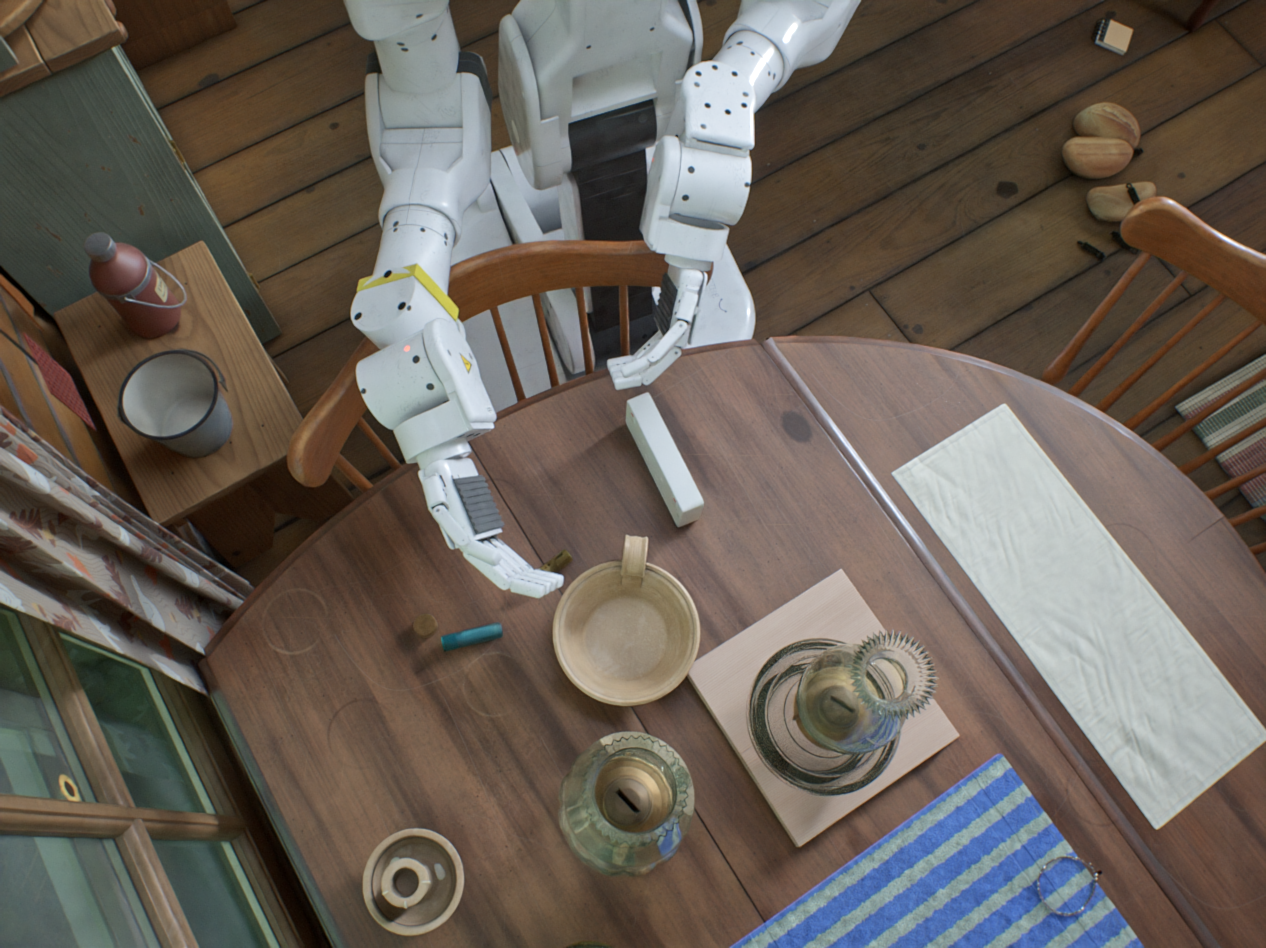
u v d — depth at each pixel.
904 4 2.500
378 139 1.116
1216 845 1.133
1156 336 2.197
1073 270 2.248
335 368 2.125
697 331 1.748
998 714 1.178
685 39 1.160
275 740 1.150
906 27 2.475
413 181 1.087
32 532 0.856
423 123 1.126
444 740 1.155
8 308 1.575
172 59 2.392
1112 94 2.419
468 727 1.160
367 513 1.245
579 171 1.331
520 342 1.733
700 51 1.189
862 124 2.371
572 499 1.257
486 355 1.723
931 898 1.104
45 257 1.617
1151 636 1.213
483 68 1.130
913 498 1.267
